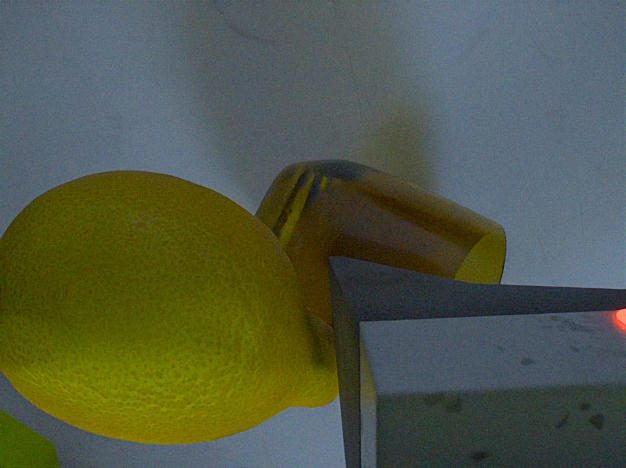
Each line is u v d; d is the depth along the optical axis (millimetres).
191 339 86
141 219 90
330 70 246
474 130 248
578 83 246
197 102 247
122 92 247
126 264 86
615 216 251
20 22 245
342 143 249
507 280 253
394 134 248
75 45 246
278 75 246
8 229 96
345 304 65
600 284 253
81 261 86
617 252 252
